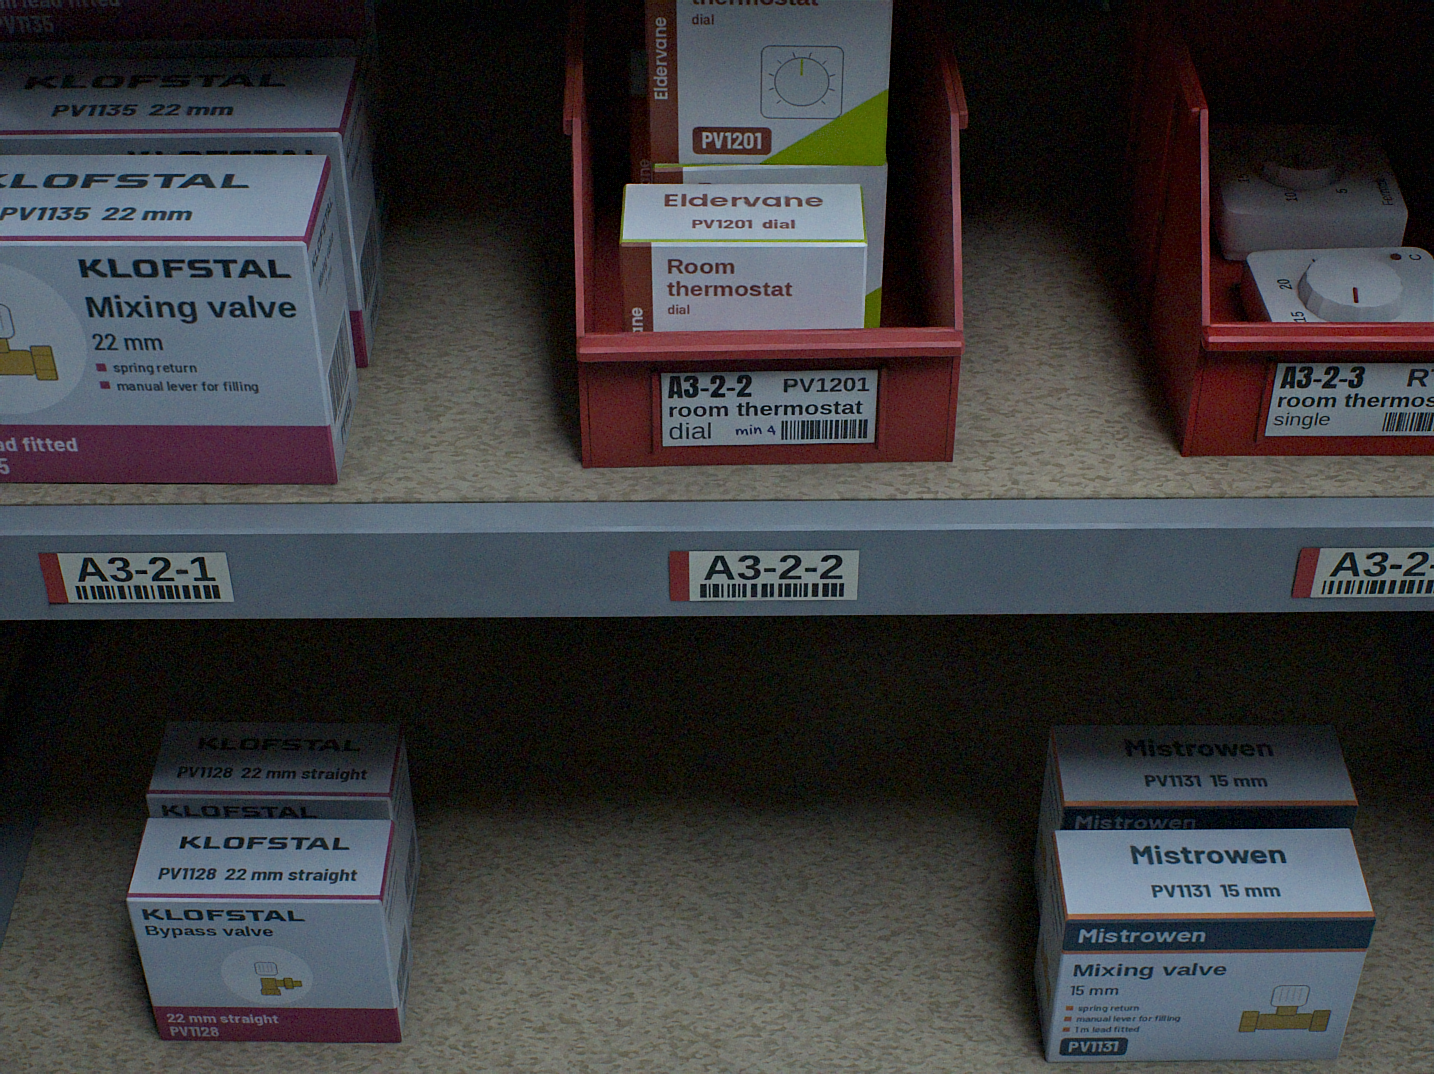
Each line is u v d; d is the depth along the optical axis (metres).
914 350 0.895
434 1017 1.199
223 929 1.130
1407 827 1.301
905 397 0.920
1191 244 0.922
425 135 1.144
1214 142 1.076
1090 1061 1.175
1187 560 0.923
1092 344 1.006
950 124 0.902
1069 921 1.107
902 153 1.090
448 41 1.220
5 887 1.283
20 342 0.887
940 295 0.947
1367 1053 1.180
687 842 1.294
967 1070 1.173
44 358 0.891
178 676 1.398
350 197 0.943
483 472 0.937
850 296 0.900
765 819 1.307
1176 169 0.951
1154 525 0.912
